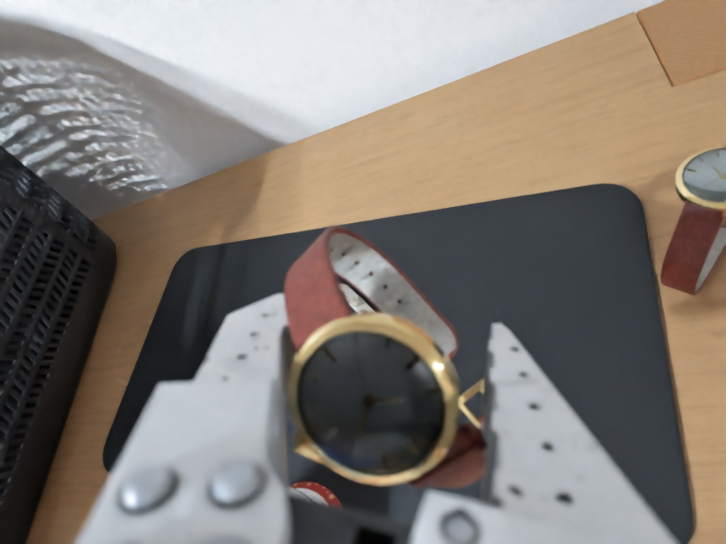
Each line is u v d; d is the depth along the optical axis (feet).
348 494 0.880
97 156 1.765
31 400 1.273
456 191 1.133
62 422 1.344
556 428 0.250
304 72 1.434
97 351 1.481
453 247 1.045
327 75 1.441
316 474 0.929
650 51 1.073
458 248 1.038
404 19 1.284
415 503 0.819
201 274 1.414
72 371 1.404
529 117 1.142
